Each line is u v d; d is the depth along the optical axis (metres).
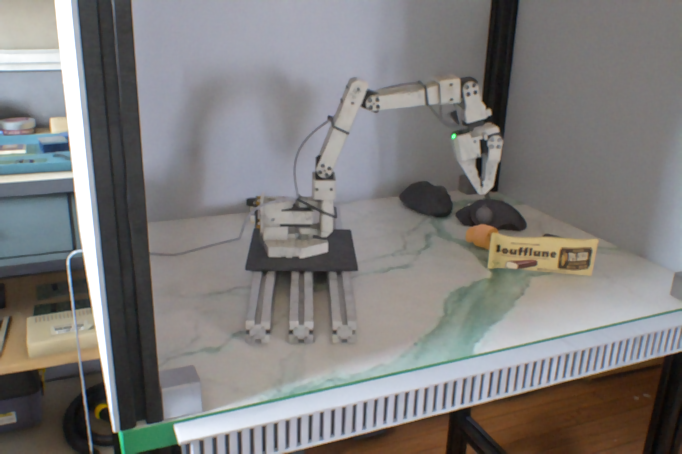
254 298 0.831
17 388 1.564
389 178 1.352
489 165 0.948
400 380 0.723
